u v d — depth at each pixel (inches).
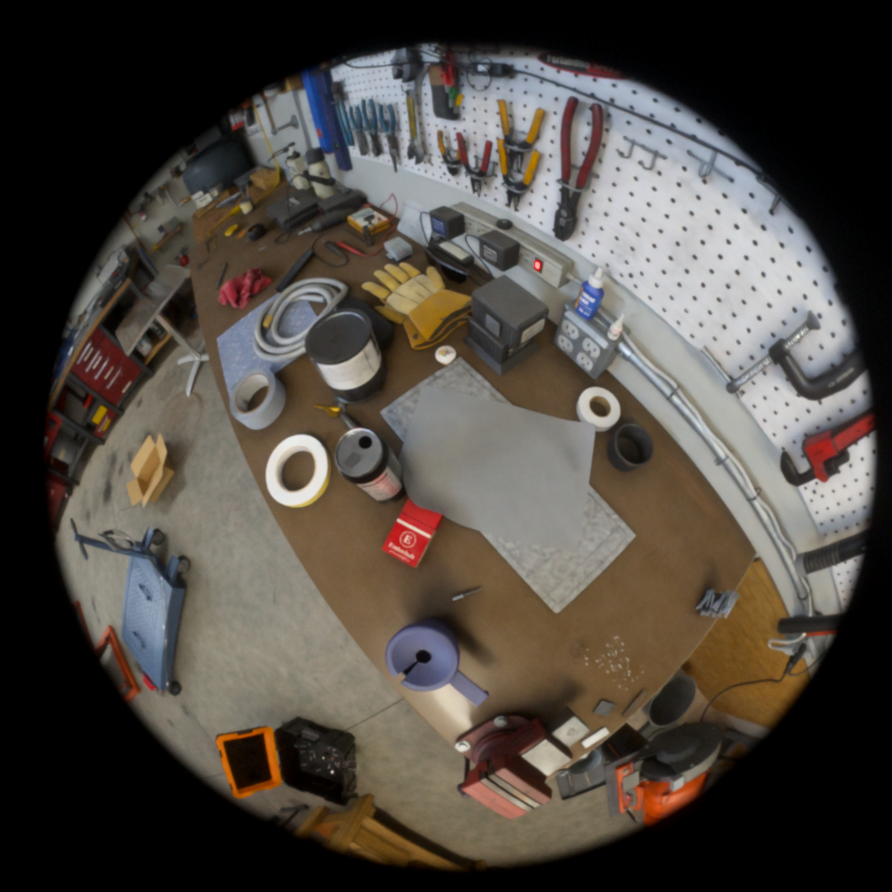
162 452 57.17
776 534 13.78
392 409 21.75
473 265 26.48
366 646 17.05
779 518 14.14
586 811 33.17
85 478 62.14
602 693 15.41
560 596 17.58
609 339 17.80
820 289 5.03
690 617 16.50
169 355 74.79
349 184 31.56
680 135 5.62
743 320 10.08
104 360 50.83
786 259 5.90
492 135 12.81
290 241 30.18
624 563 18.12
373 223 28.08
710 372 14.66
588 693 15.50
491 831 32.79
